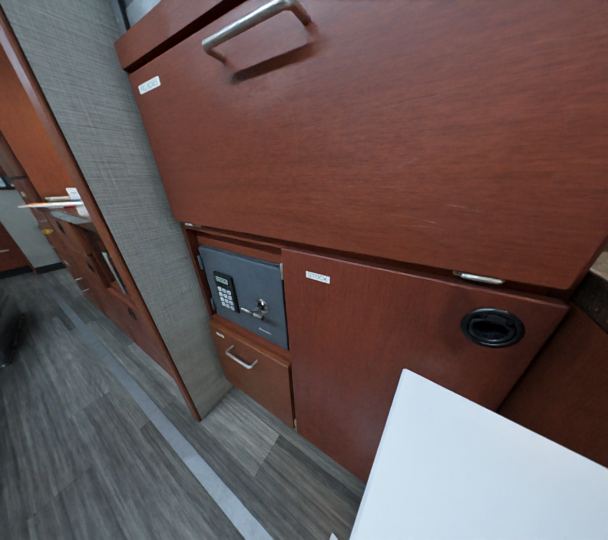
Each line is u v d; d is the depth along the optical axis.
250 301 0.606
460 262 0.247
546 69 0.162
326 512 0.626
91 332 1.377
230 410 0.905
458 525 0.073
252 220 0.413
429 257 0.264
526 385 0.260
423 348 0.322
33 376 1.072
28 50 0.344
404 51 0.201
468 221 0.227
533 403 0.241
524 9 0.157
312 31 0.234
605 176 0.168
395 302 0.316
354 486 0.678
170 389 0.998
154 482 0.692
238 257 0.555
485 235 0.224
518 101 0.176
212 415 0.886
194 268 0.692
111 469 0.724
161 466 0.730
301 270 0.396
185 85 0.366
